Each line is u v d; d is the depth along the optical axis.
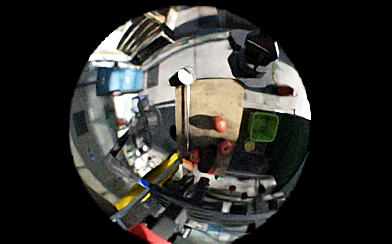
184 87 0.348
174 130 0.825
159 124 0.491
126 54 0.896
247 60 0.132
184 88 0.350
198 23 0.492
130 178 0.180
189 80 0.286
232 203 1.368
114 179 1.090
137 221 0.647
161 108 1.427
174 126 0.788
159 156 2.009
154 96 1.432
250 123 0.405
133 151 1.418
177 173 1.881
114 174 1.128
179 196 0.100
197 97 0.336
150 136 1.910
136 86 1.264
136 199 0.232
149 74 1.330
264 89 0.576
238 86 0.240
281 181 0.124
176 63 1.005
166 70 1.128
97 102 0.732
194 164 0.468
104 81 0.575
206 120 0.350
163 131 1.585
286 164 0.142
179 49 0.882
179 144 0.471
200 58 0.825
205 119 0.350
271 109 0.345
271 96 0.545
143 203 1.407
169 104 1.311
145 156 1.817
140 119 0.397
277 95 0.482
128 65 1.130
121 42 0.440
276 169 0.217
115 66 0.673
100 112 0.856
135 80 1.188
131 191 0.298
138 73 1.185
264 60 0.086
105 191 0.651
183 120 0.406
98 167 0.725
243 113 0.479
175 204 0.083
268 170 0.557
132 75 1.075
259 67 0.120
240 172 0.449
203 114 0.348
